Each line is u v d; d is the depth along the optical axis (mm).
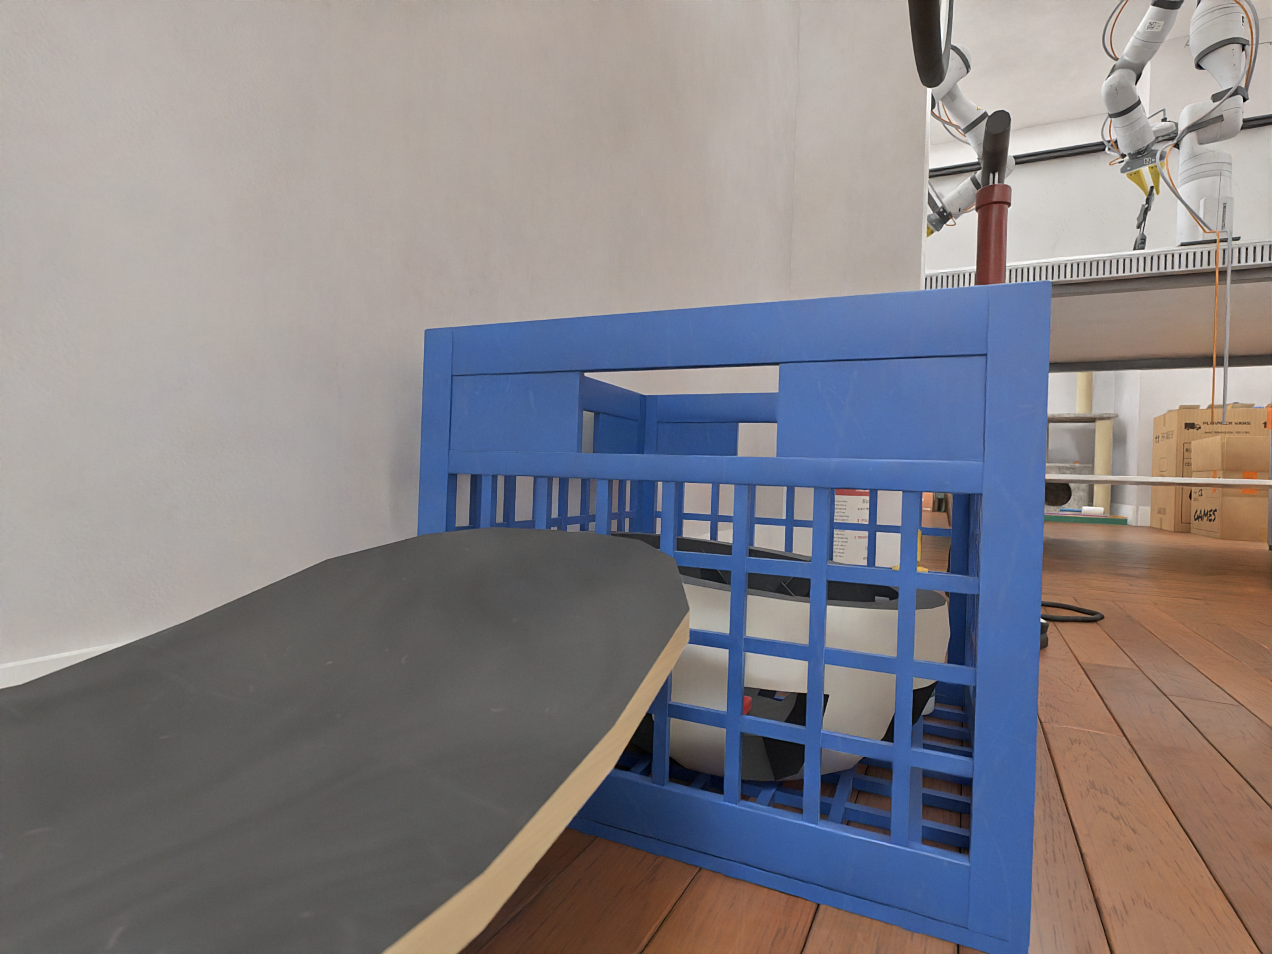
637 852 328
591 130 628
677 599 232
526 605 254
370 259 403
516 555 306
